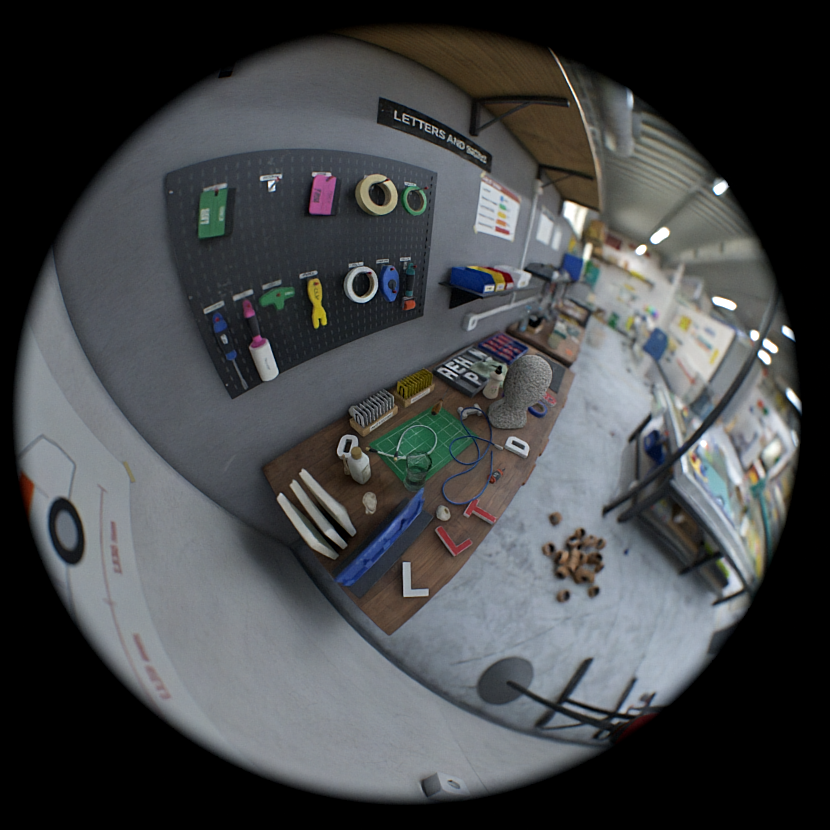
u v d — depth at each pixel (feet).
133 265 0.465
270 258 1.233
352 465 2.073
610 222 10.870
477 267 3.033
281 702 0.393
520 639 2.734
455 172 1.677
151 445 1.131
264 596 1.500
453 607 3.431
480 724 1.009
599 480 5.532
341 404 2.882
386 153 1.136
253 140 0.468
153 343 0.879
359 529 1.983
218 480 1.923
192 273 0.855
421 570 1.738
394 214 1.666
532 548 4.278
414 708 1.104
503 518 4.873
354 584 1.583
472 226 2.515
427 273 2.506
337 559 1.750
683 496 2.443
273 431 2.262
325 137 0.753
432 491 2.322
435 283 2.795
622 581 3.112
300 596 2.302
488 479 2.322
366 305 2.197
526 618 3.080
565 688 1.420
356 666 1.536
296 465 2.410
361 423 2.706
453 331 3.875
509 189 2.391
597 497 5.112
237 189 0.708
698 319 6.952
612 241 14.058
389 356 3.039
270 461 2.440
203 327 1.139
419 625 3.154
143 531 0.587
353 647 2.041
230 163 0.500
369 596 1.535
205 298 1.036
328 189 1.063
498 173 2.007
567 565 3.650
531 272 4.487
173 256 0.688
